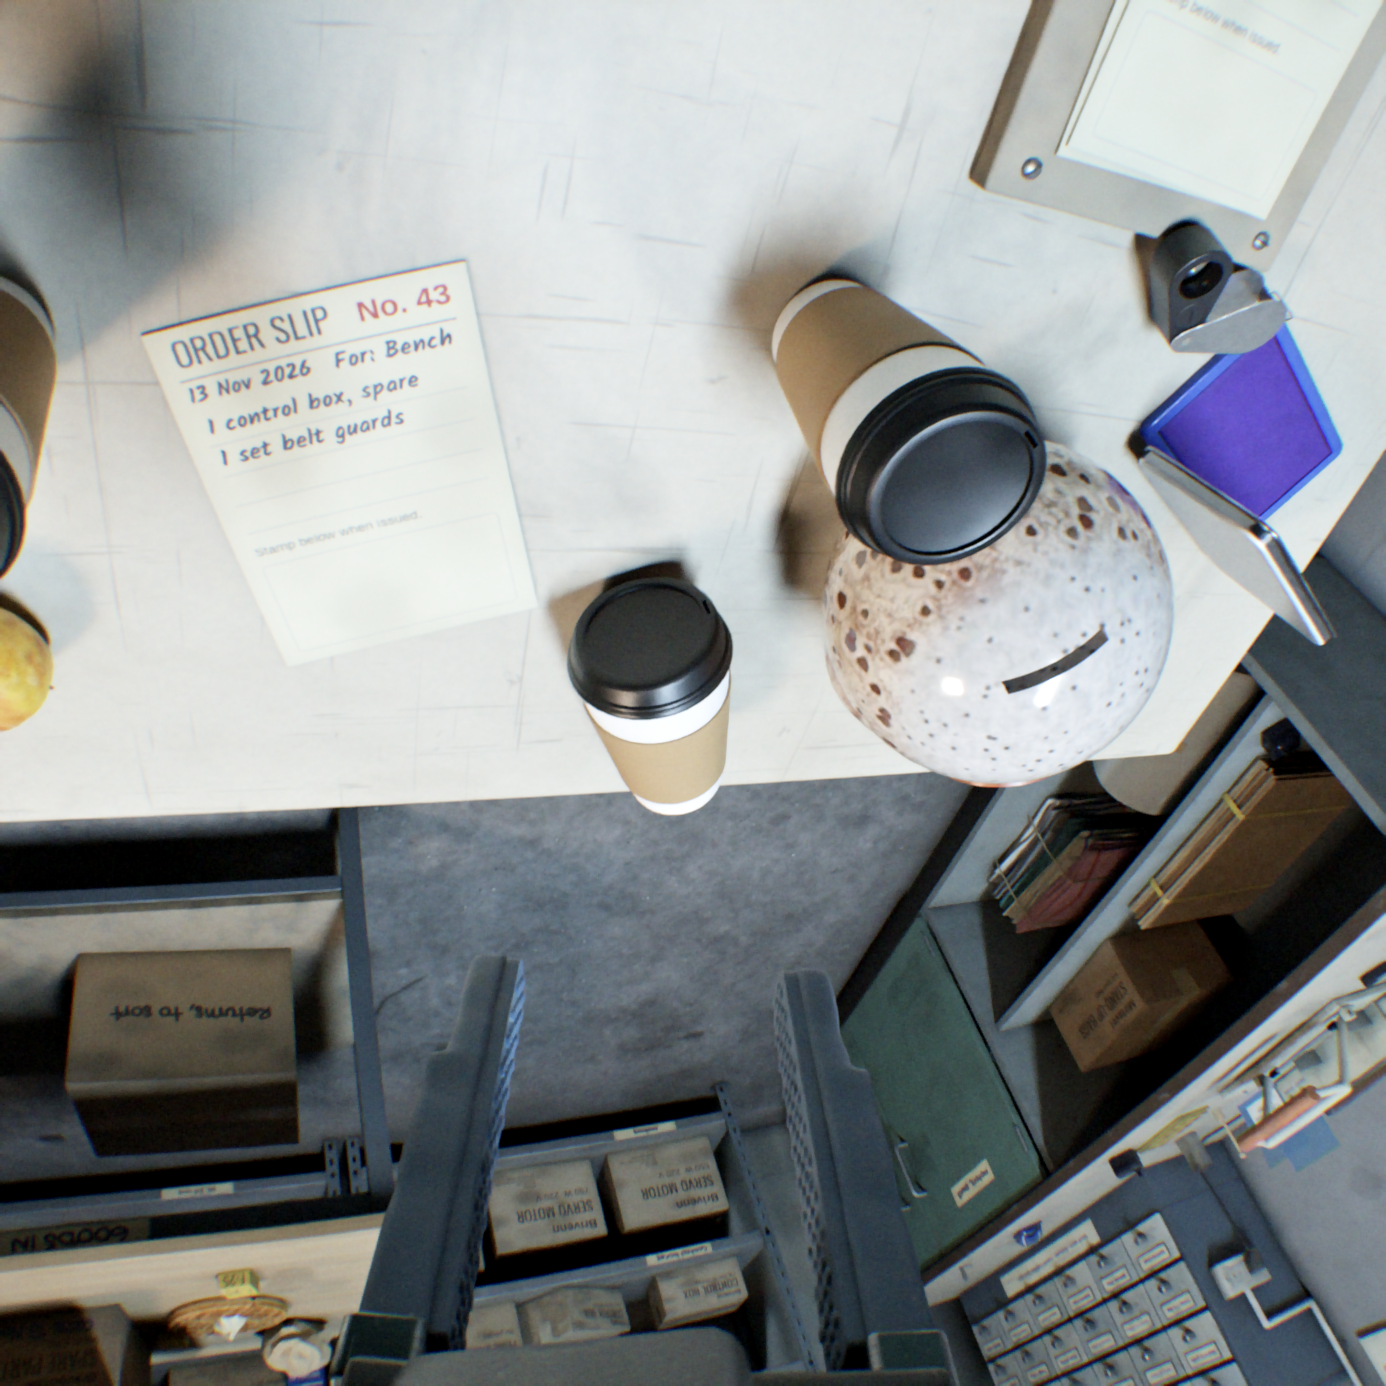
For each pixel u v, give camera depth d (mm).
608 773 497
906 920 2607
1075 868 2158
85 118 233
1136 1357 2078
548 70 264
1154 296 370
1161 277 352
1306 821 1793
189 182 255
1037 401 407
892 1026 2580
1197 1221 2036
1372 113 343
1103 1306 2192
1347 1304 1866
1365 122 346
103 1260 1078
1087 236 355
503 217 292
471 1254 151
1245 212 346
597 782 499
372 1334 126
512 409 342
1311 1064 1678
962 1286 2657
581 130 280
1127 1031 1998
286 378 306
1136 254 366
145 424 301
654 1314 2846
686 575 420
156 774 408
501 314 315
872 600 355
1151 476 434
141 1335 1304
